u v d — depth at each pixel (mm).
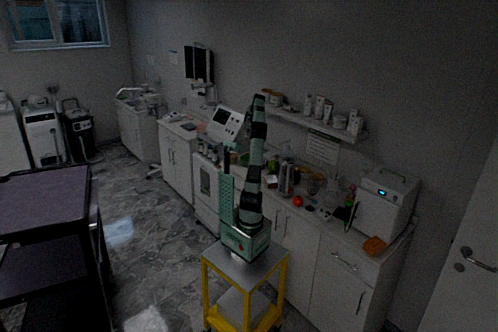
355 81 1976
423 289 1974
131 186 3889
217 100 2966
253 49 2634
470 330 1619
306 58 2229
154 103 3694
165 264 2747
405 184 1665
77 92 4461
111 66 4669
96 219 1733
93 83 4571
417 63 1668
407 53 1694
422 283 1969
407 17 1649
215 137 2844
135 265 2724
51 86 4180
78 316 2050
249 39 2641
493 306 1505
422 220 1865
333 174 2304
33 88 4076
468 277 1553
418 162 1796
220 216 1755
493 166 1349
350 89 2018
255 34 2570
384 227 1665
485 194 1400
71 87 4385
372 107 1931
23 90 4007
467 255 1522
